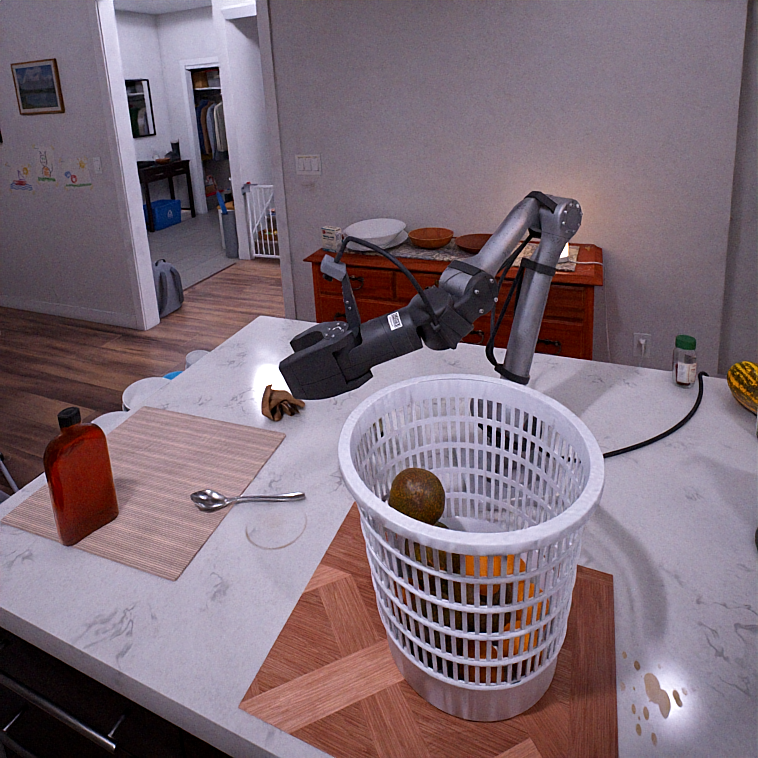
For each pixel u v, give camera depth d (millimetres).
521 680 570
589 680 623
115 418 1476
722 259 2307
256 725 604
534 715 593
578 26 2346
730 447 987
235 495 947
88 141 3754
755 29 2347
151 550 844
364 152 2897
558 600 563
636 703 599
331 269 795
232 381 1335
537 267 910
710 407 1105
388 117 2798
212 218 7382
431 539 503
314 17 2851
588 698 605
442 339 781
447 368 1326
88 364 3457
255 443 1085
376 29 2725
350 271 2541
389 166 2854
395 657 647
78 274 4104
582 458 621
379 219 2870
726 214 2266
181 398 1275
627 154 2373
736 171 2486
